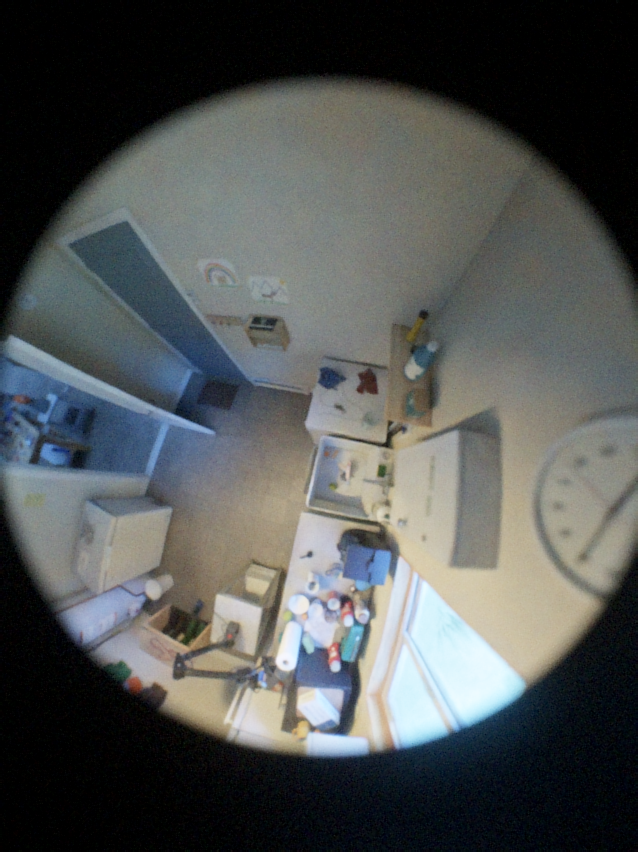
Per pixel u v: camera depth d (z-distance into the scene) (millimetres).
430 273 761
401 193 493
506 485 389
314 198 565
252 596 1508
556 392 294
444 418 770
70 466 2093
